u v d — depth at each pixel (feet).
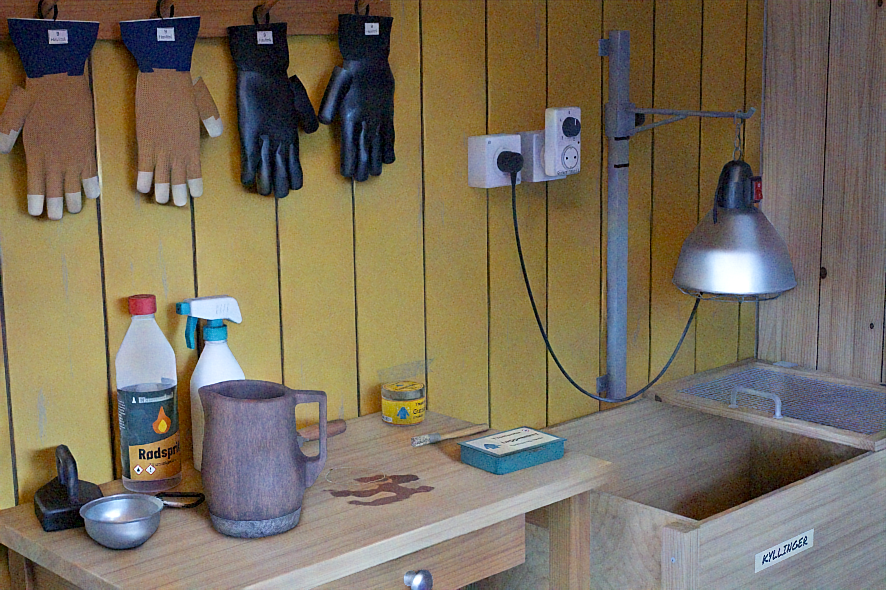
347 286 7.314
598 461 6.657
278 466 5.691
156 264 6.513
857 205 9.205
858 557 7.821
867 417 9.102
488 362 8.132
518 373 8.296
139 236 6.432
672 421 9.159
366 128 6.987
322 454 5.835
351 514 5.994
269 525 5.723
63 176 5.934
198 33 6.425
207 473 5.723
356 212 7.292
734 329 9.741
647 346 9.102
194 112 6.332
